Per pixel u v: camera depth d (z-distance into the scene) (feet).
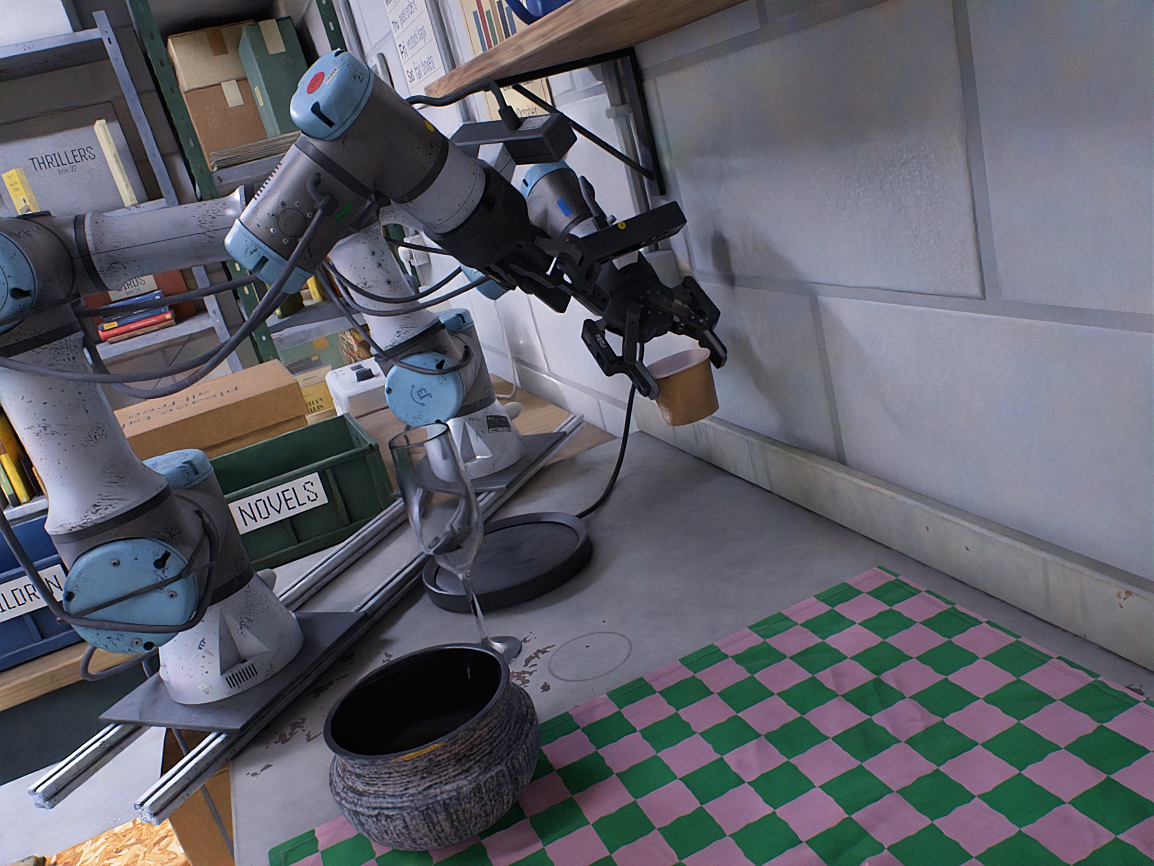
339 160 2.159
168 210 2.489
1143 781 1.775
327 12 7.546
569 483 3.994
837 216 2.672
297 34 9.954
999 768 1.895
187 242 2.477
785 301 3.083
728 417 3.760
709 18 2.914
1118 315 1.948
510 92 4.695
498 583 3.139
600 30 2.382
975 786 1.866
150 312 10.994
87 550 2.298
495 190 2.402
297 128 9.297
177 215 2.475
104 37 9.963
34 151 10.676
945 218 2.291
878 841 1.796
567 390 5.601
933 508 2.565
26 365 2.027
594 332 3.181
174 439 5.048
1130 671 2.067
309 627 3.101
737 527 3.208
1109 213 1.882
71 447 2.245
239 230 2.194
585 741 2.311
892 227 2.477
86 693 4.060
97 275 2.448
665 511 3.479
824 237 2.762
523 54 2.578
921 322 2.506
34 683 3.857
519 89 3.298
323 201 2.138
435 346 3.604
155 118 11.597
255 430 5.231
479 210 2.376
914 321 2.530
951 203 2.256
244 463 4.882
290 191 2.164
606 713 2.397
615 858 1.925
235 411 5.146
